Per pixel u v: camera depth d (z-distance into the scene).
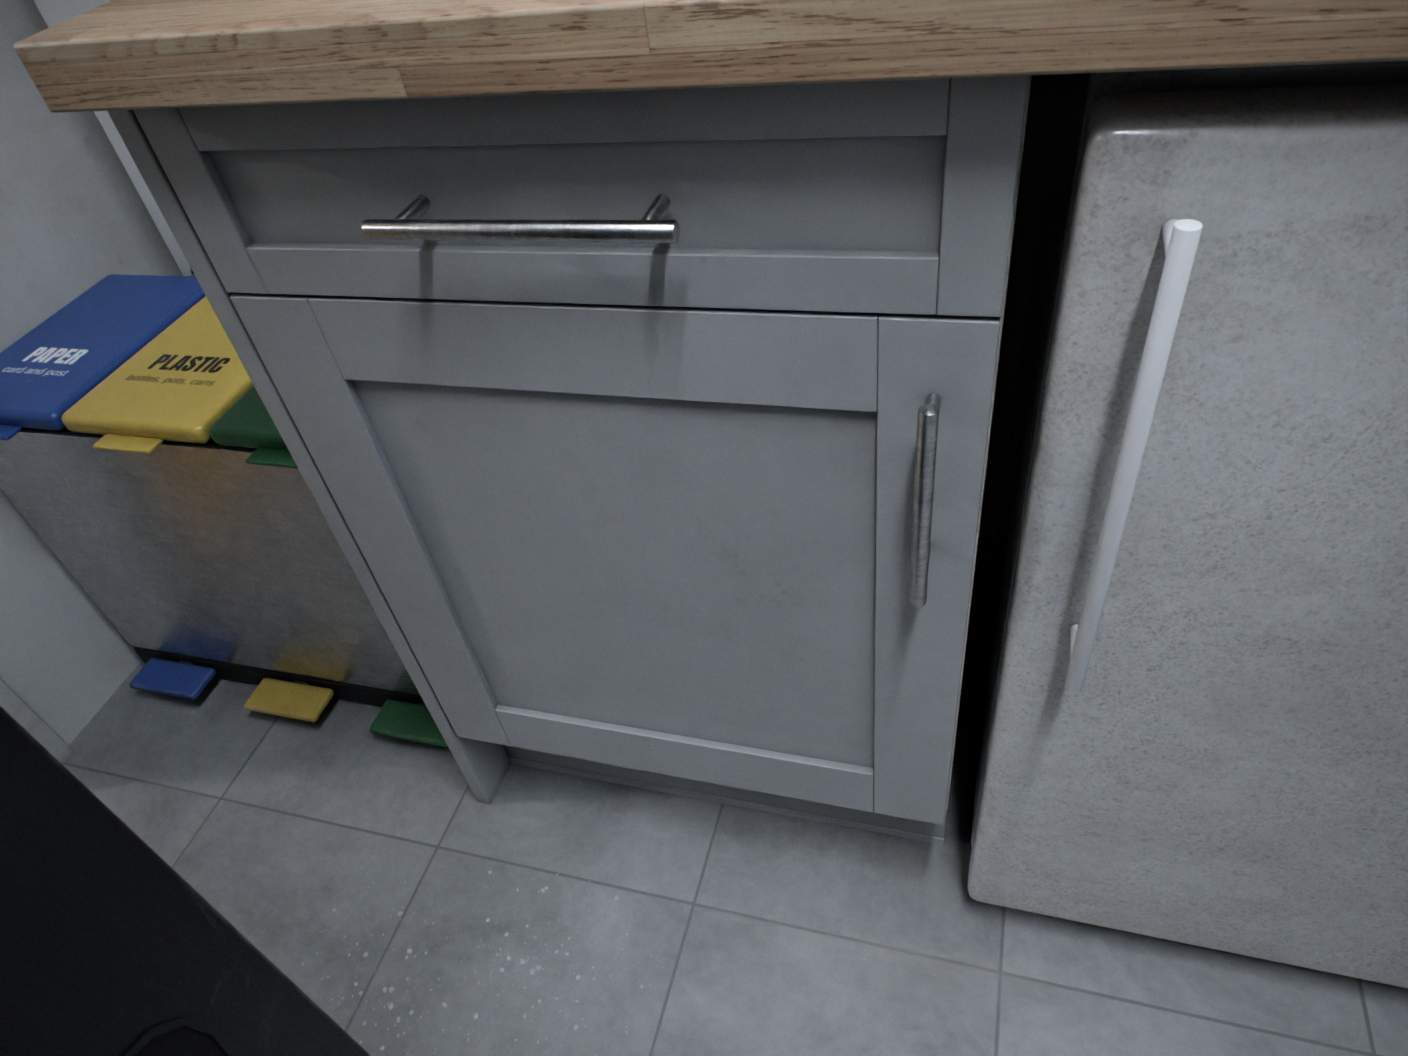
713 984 1.001
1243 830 0.777
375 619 1.166
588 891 1.095
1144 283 0.484
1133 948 0.975
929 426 0.554
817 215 0.537
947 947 0.999
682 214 0.559
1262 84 0.465
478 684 0.993
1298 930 0.856
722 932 1.041
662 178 0.547
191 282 1.257
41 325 1.221
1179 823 0.794
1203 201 0.450
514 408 0.708
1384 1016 0.902
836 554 0.722
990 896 0.967
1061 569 0.634
